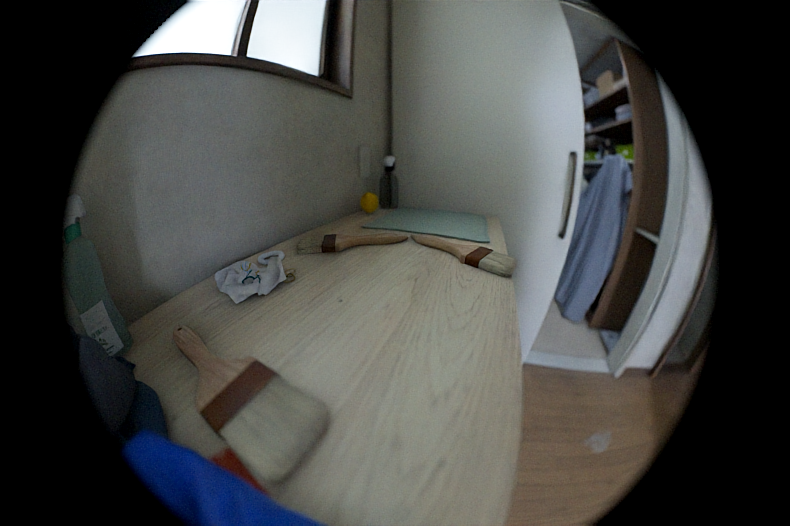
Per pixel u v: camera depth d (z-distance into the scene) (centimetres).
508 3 34.1
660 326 54.2
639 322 65.1
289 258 38.8
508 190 75.5
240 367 14.1
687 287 37.2
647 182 65.4
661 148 46.4
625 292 98.4
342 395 14.7
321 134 52.1
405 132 82.7
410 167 88.5
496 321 22.5
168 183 21.2
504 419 12.0
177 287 25.9
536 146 63.4
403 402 14.3
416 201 93.7
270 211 43.8
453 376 16.3
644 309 62.7
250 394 12.1
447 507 6.8
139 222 17.6
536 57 45.3
